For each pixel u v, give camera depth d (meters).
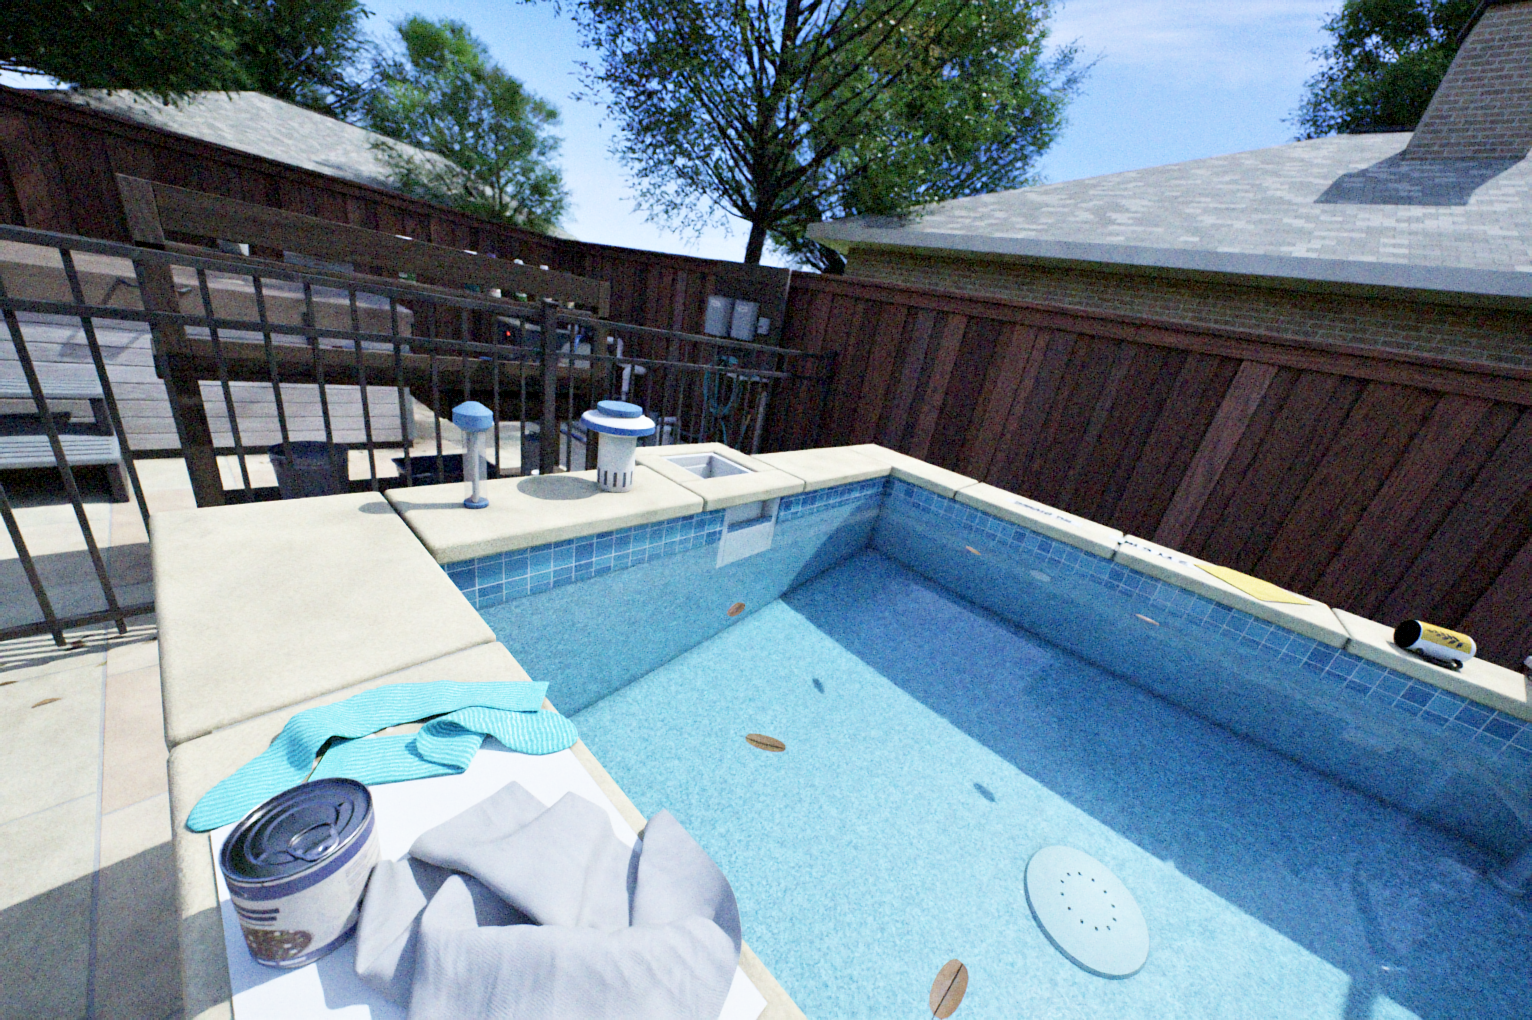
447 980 0.328
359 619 0.670
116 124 3.698
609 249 5.601
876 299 3.628
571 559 1.121
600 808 0.469
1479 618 2.117
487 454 3.815
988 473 3.352
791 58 5.581
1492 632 2.101
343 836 0.343
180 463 2.744
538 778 0.510
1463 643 1.310
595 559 1.172
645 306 5.410
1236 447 2.533
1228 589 1.549
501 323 5.781
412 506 0.985
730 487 1.484
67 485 1.385
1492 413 2.023
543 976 0.339
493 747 0.532
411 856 0.422
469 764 0.502
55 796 1.181
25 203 3.556
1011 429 3.213
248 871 0.314
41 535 1.993
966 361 3.324
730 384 4.752
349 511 0.920
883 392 3.733
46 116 3.496
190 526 0.783
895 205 7.166
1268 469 2.459
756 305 4.027
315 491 2.005
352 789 0.373
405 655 0.628
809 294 4.014
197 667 0.552
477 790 0.486
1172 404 2.655
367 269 5.042
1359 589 2.328
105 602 1.749
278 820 0.345
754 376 4.012
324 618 0.659
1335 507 2.333
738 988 0.384
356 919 0.363
